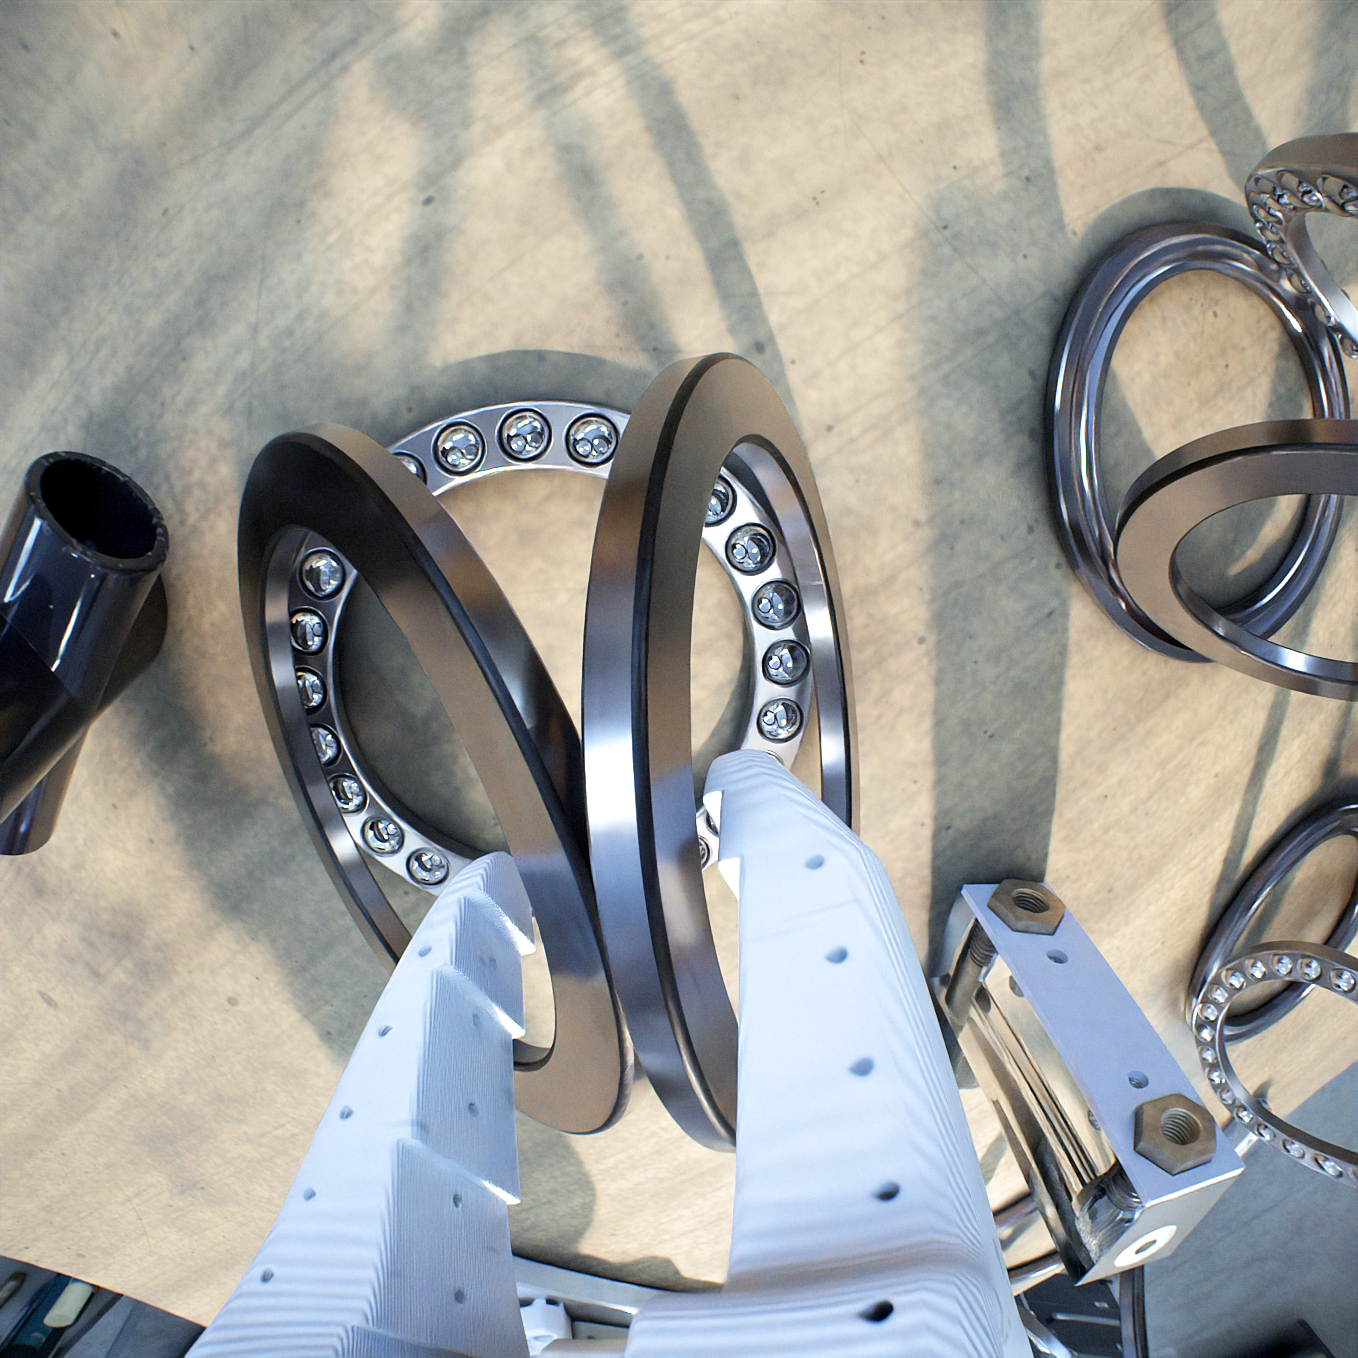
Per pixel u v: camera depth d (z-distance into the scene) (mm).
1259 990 243
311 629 145
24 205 109
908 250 138
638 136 125
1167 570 139
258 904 175
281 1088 199
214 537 143
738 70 121
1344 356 153
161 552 112
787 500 131
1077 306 141
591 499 150
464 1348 50
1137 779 191
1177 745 189
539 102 120
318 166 118
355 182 121
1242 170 133
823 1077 52
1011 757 183
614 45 116
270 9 103
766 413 112
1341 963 160
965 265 140
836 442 152
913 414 151
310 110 112
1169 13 119
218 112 109
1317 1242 2607
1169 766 191
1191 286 144
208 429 134
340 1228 53
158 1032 188
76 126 105
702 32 117
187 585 145
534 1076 106
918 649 170
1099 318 141
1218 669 182
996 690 176
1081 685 178
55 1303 1127
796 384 147
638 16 114
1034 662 174
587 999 82
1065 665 176
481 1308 56
